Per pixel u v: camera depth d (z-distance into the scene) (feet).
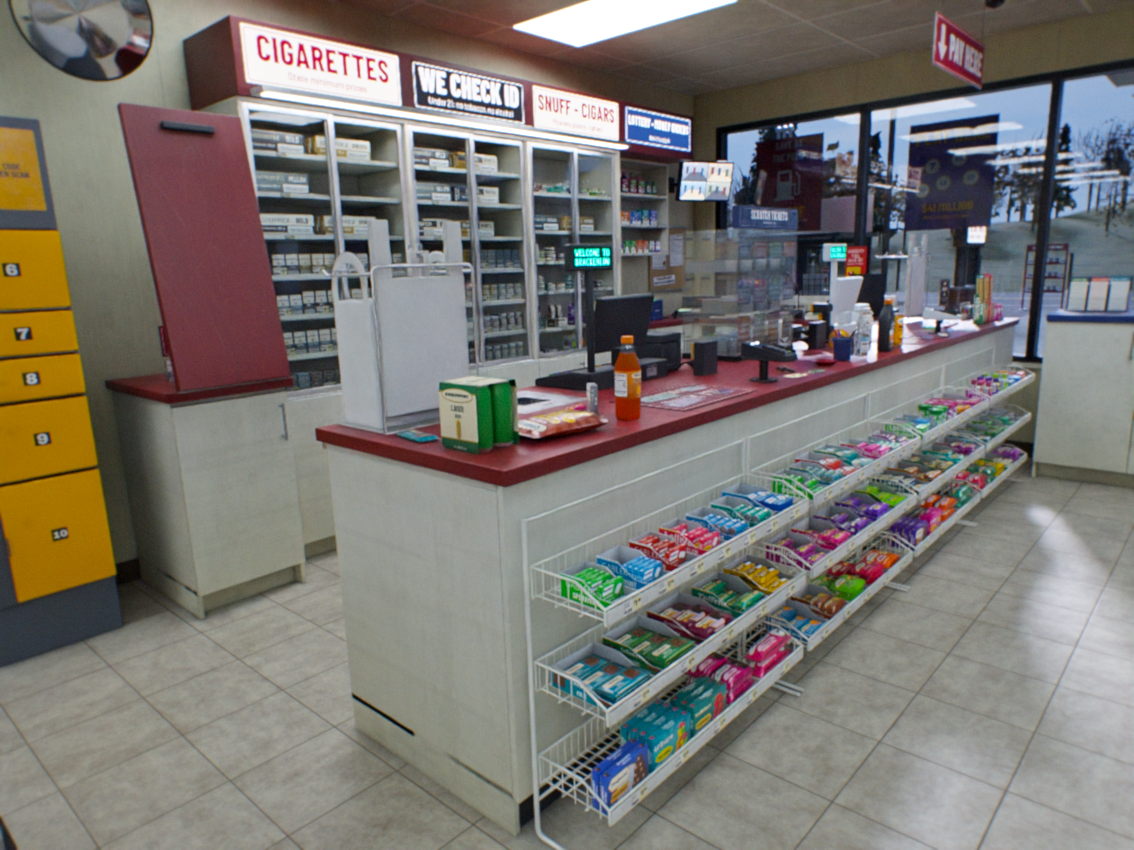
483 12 13.292
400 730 6.870
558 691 6.044
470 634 5.878
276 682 8.327
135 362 10.949
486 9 13.143
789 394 8.322
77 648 9.241
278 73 10.443
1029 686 7.795
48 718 7.776
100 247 10.448
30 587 8.847
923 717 7.329
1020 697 7.608
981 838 5.790
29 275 8.483
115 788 6.672
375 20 13.124
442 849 5.850
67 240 10.152
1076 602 9.622
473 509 5.573
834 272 12.738
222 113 10.475
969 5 13.738
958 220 16.841
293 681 8.336
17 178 8.341
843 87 17.732
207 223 9.476
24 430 8.620
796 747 6.939
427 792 6.495
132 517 11.081
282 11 11.915
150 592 10.827
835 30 14.993
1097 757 6.672
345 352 6.799
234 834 6.077
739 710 6.675
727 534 6.453
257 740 7.297
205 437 9.625
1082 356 14.070
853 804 6.193
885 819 6.017
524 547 5.416
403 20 13.531
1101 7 14.088
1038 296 15.910
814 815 6.084
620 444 6.153
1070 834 5.802
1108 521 12.450
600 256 8.168
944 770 6.567
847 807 6.161
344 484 6.760
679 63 17.105
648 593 5.378
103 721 7.693
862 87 17.451
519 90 13.725
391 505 6.305
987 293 15.164
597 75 17.454
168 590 10.583
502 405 5.792
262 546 10.373
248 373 9.755
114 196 10.500
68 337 8.835
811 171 18.849
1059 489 14.200
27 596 8.835
